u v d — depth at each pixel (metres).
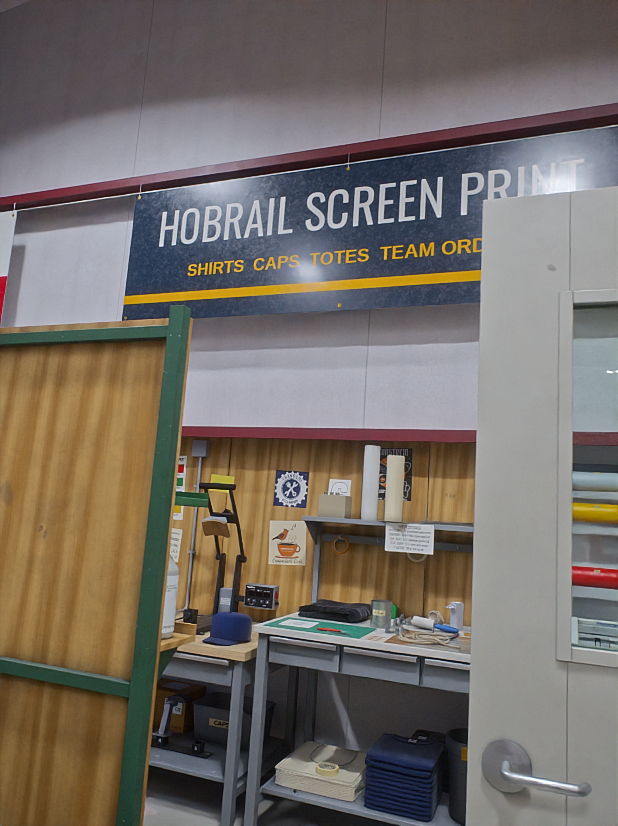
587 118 3.320
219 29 4.559
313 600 3.531
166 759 3.067
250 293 3.861
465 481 3.398
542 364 1.176
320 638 2.742
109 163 4.719
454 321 3.595
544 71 3.652
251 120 4.326
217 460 3.950
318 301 3.690
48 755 1.442
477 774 1.100
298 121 4.190
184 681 3.814
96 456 1.533
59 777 1.423
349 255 3.668
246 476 3.861
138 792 1.331
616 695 1.050
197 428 3.841
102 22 4.991
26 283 4.814
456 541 3.363
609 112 3.284
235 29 4.507
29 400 1.637
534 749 1.077
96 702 1.421
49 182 4.906
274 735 3.566
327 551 3.603
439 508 3.423
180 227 4.132
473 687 1.125
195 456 3.993
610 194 1.186
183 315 1.476
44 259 4.790
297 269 3.774
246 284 3.882
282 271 3.808
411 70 3.957
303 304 3.721
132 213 4.561
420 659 2.622
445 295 3.426
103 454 1.527
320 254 3.736
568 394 1.150
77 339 1.582
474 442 3.249
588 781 1.043
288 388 3.893
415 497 3.478
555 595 1.105
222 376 4.072
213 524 3.521
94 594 1.470
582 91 3.555
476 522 1.169
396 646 2.624
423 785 2.625
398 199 3.618
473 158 3.499
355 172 3.744
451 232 3.473
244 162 4.044
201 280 4.004
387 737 2.952
